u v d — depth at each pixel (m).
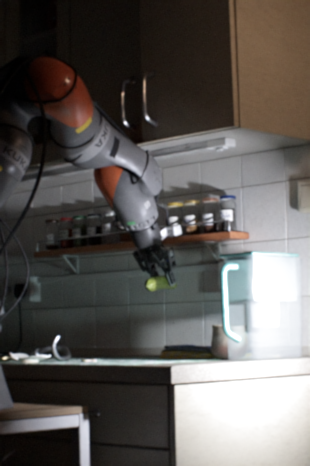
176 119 2.755
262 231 2.989
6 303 3.786
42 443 2.709
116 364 2.544
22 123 2.529
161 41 2.802
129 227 2.840
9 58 3.282
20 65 2.500
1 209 3.827
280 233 2.945
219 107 2.665
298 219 2.903
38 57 2.520
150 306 3.282
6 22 3.303
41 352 2.943
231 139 2.783
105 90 2.966
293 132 2.787
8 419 2.254
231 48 2.650
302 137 2.811
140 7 2.858
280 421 2.637
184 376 2.404
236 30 2.667
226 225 3.005
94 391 2.580
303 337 2.872
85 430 2.422
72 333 3.528
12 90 2.516
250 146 2.919
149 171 2.758
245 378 2.543
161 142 2.833
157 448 2.453
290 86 2.794
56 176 3.258
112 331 3.394
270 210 2.973
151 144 2.859
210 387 2.475
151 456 2.437
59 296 3.582
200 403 2.448
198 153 3.019
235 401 2.529
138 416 2.472
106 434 2.544
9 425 2.256
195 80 2.720
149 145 2.873
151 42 2.825
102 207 3.454
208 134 2.728
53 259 3.612
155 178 2.778
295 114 2.799
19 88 2.501
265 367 2.595
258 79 2.707
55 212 3.616
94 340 3.451
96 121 2.629
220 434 2.486
